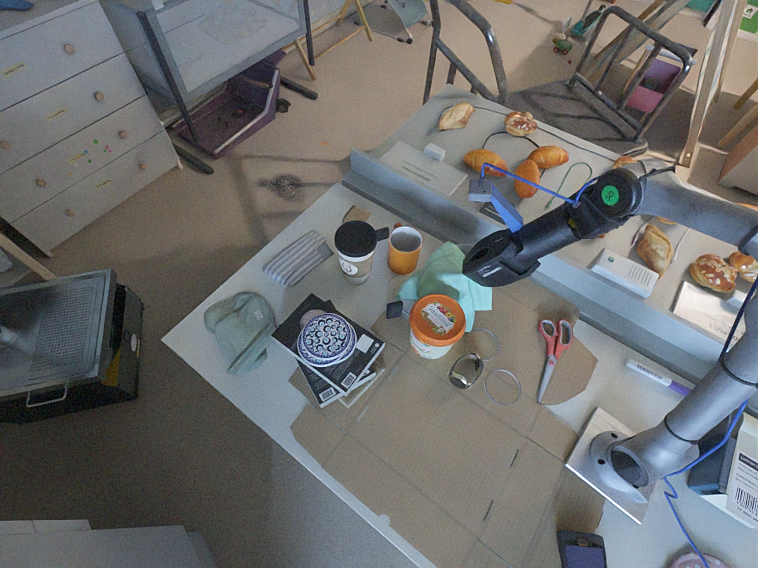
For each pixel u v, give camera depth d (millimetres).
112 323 1468
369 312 878
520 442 735
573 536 643
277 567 1225
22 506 1298
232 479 1353
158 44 1558
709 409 488
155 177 2059
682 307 890
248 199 2051
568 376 806
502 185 1102
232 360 799
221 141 2231
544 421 757
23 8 1342
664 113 2527
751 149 2007
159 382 1528
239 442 1417
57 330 1322
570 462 709
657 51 1693
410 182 1006
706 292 913
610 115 2024
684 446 552
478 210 1049
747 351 416
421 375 800
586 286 887
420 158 1138
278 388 783
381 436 736
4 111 1396
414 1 2949
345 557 1243
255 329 833
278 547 1253
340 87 2605
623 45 1823
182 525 1177
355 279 888
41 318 1342
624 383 803
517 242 653
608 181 503
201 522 1285
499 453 724
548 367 807
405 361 816
